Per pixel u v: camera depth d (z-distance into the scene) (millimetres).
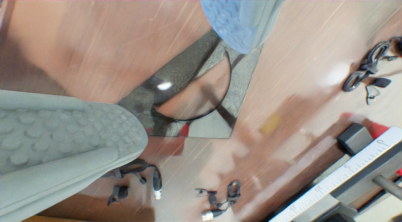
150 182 160
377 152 179
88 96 107
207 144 151
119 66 101
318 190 206
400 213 330
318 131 176
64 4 82
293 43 119
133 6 88
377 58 140
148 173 153
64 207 152
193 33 101
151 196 171
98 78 102
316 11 111
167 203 183
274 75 129
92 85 104
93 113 53
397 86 167
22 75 93
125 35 94
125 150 53
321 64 133
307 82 139
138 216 184
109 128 53
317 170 218
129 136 60
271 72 127
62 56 92
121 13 88
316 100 152
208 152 156
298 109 153
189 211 201
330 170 225
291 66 128
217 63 114
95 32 90
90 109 54
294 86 139
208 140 149
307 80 138
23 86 96
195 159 157
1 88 94
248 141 161
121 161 52
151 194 169
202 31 102
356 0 113
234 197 192
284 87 137
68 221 159
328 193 198
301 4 106
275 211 253
